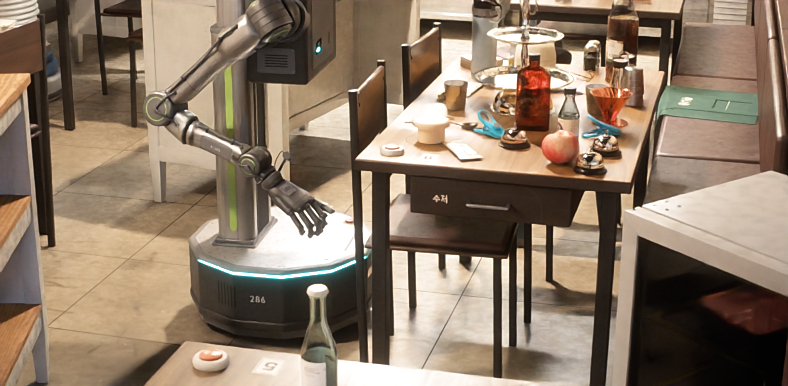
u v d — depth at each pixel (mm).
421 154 3334
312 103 5599
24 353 3353
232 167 3898
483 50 4047
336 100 5786
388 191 3364
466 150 3324
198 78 3645
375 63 5860
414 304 4171
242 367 2179
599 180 3148
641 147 3412
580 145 3417
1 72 4203
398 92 5846
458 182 3250
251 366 2183
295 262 3854
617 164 3262
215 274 3875
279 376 2149
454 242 3465
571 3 5351
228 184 3919
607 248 3231
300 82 3707
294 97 5446
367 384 2124
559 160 3231
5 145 3411
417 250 3479
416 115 3688
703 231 2431
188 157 4989
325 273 3837
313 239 4036
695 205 2557
